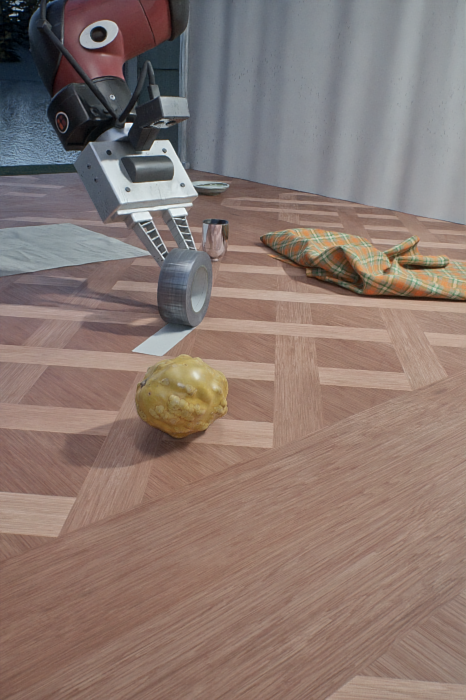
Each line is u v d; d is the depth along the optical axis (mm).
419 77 1466
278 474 497
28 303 825
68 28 803
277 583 389
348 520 449
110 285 912
